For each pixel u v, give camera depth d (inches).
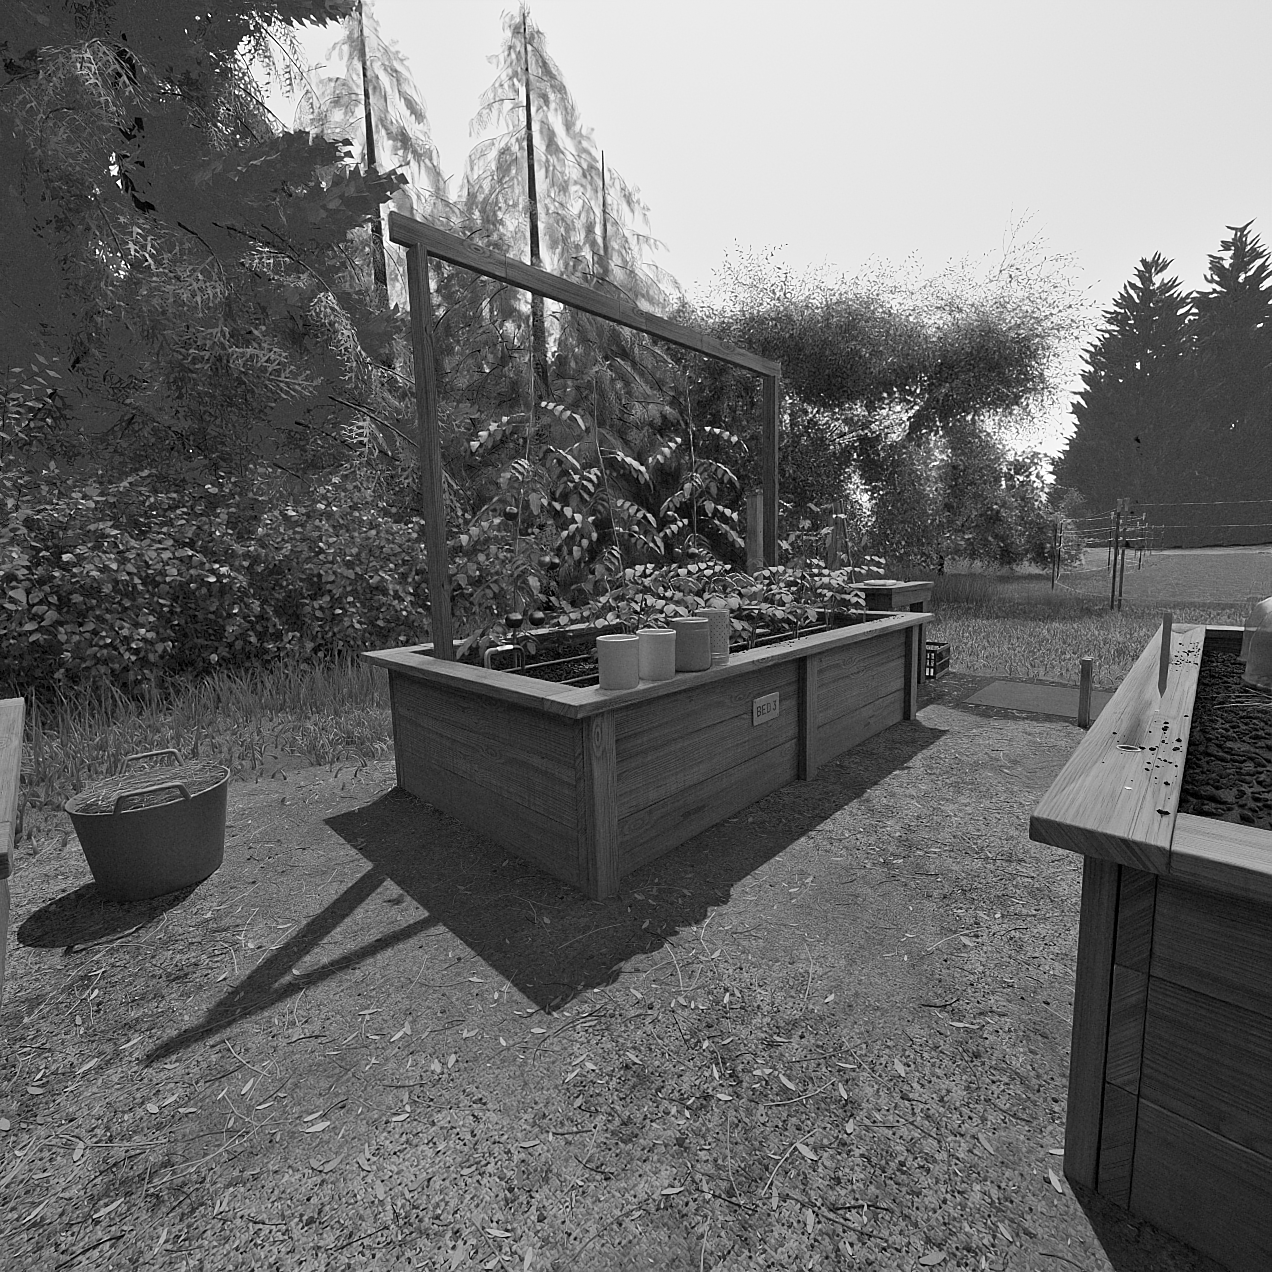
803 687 95.29
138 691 160.40
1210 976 29.59
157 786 65.26
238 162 226.95
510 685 67.73
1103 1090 34.51
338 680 154.78
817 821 82.05
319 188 274.74
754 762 87.96
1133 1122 32.47
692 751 77.05
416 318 81.81
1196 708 67.17
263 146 246.88
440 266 406.35
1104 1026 32.95
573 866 66.87
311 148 274.25
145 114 278.96
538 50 394.51
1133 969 31.88
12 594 130.23
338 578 221.96
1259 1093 28.78
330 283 268.33
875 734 119.87
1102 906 32.40
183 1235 33.25
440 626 86.46
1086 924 33.01
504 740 74.43
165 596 167.20
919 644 163.31
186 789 67.32
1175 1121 31.19
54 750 113.03
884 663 120.78
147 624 160.87
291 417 288.48
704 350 125.59
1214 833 28.71
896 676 125.89
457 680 74.04
